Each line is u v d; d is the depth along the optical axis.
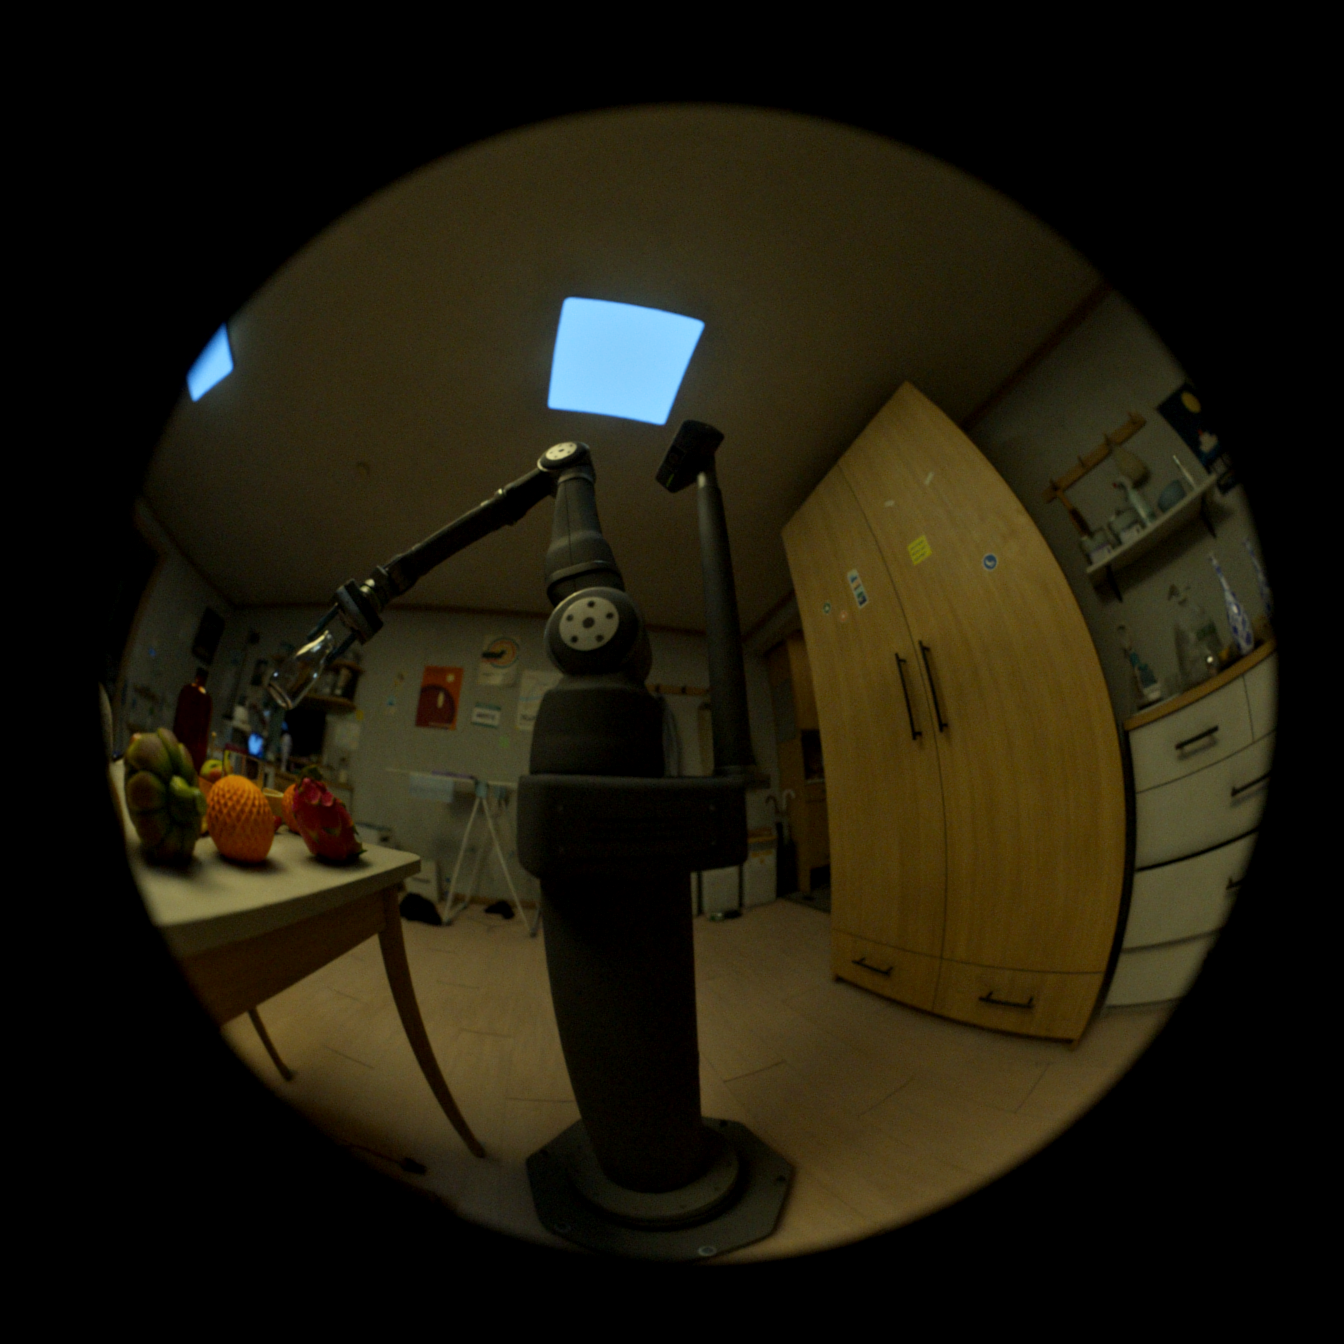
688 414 1.146
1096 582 0.527
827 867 2.681
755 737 2.899
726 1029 0.698
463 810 1.949
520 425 1.085
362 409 0.676
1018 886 0.429
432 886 1.564
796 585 1.467
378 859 0.274
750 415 1.146
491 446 1.150
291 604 1.696
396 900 0.287
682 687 2.813
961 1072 0.212
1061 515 0.632
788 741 2.771
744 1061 0.523
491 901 1.780
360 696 1.870
